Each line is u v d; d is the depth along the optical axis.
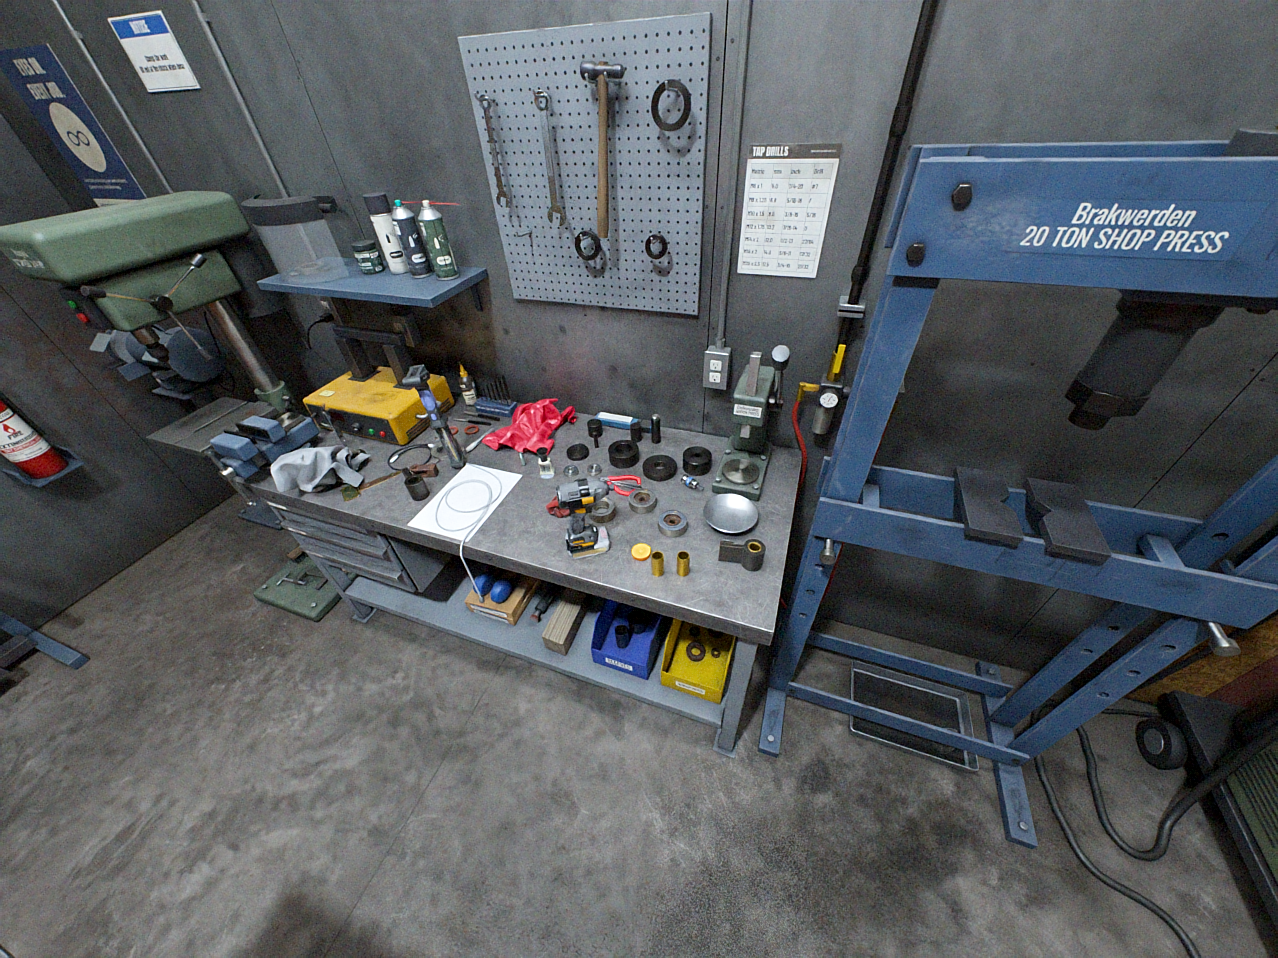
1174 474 1.194
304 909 1.391
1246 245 0.612
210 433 1.698
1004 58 0.854
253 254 1.721
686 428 1.639
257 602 2.247
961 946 1.269
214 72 1.404
